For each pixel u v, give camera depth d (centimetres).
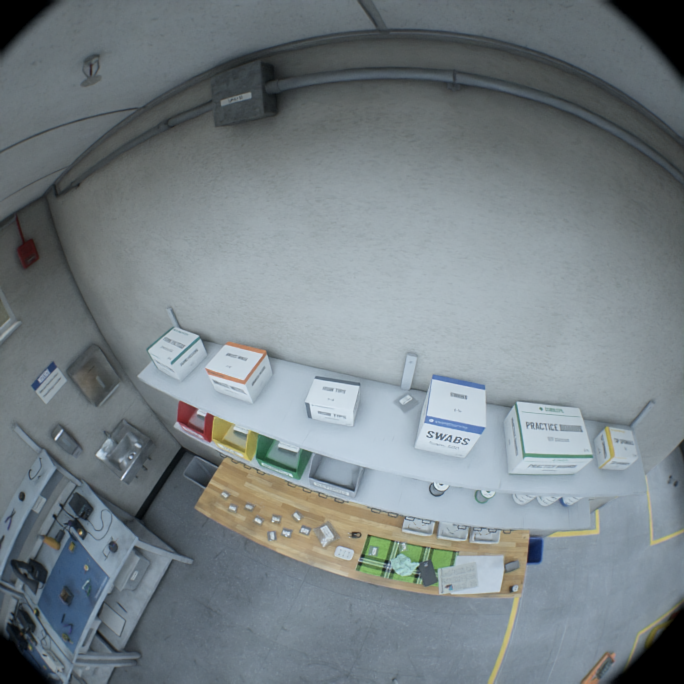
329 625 126.7
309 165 46.8
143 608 105.8
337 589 151.2
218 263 71.1
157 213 66.4
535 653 61.9
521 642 78.5
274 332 80.8
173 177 56.8
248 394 71.2
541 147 28.9
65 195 74.9
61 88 11.5
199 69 30.5
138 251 80.1
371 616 131.0
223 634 113.1
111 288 104.0
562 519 59.6
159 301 93.8
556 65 15.8
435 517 72.5
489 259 46.3
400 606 135.1
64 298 114.5
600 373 48.2
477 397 54.0
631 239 28.2
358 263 57.6
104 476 151.0
